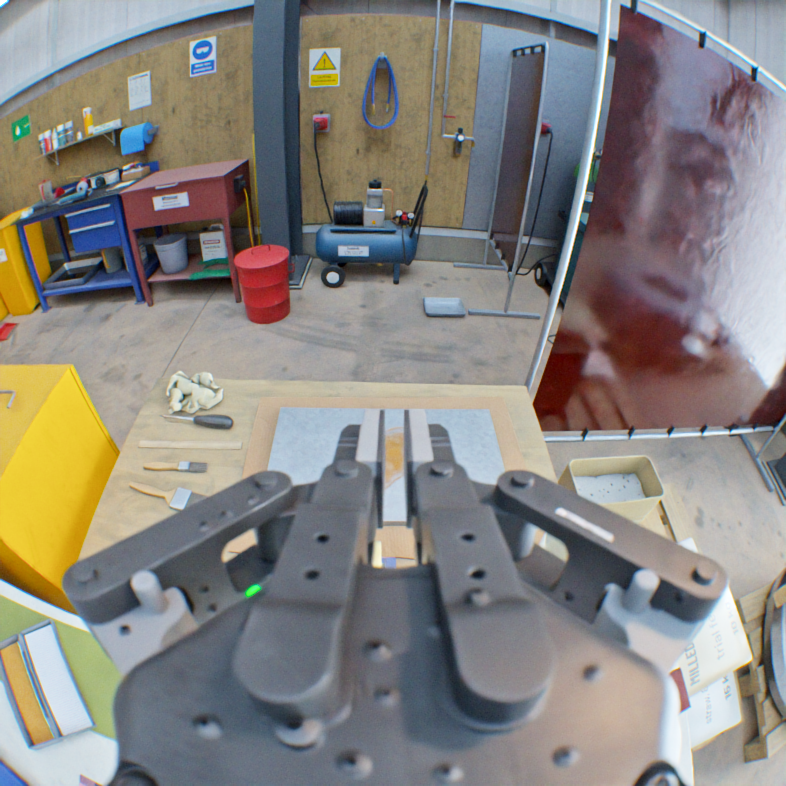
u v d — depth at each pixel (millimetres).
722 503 1532
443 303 2717
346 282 2892
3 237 2028
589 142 770
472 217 2947
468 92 2286
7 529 482
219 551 73
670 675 373
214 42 1899
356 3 1944
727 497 1556
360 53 2087
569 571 74
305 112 2370
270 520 86
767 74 492
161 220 2191
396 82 2245
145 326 2427
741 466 1704
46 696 297
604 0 506
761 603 970
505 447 924
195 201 2137
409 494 106
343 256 2713
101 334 2355
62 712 290
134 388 1975
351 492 87
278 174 2288
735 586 1184
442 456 113
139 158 2429
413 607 58
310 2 1910
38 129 1981
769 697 640
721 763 575
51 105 1874
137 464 824
